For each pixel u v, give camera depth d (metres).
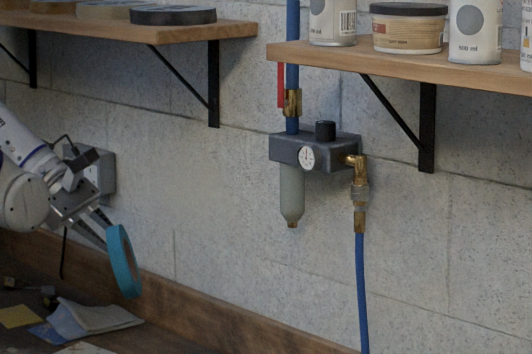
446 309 1.616
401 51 1.370
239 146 1.871
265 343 1.840
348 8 1.442
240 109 1.857
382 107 1.642
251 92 1.832
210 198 1.944
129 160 2.101
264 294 1.883
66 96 2.230
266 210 1.849
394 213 1.656
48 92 2.278
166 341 1.976
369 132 1.667
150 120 2.036
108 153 2.115
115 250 1.703
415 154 1.612
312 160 1.631
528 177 1.485
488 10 1.275
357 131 1.683
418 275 1.641
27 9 2.030
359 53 1.375
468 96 1.534
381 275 1.691
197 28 1.691
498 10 1.284
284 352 1.811
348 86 1.682
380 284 1.695
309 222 1.782
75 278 2.234
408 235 1.643
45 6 1.918
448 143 1.569
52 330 1.985
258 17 1.796
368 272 1.709
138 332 2.013
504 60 1.341
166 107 1.997
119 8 1.810
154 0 1.982
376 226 1.684
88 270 2.193
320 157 1.632
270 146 1.708
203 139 1.935
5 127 1.776
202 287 2.000
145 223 2.092
